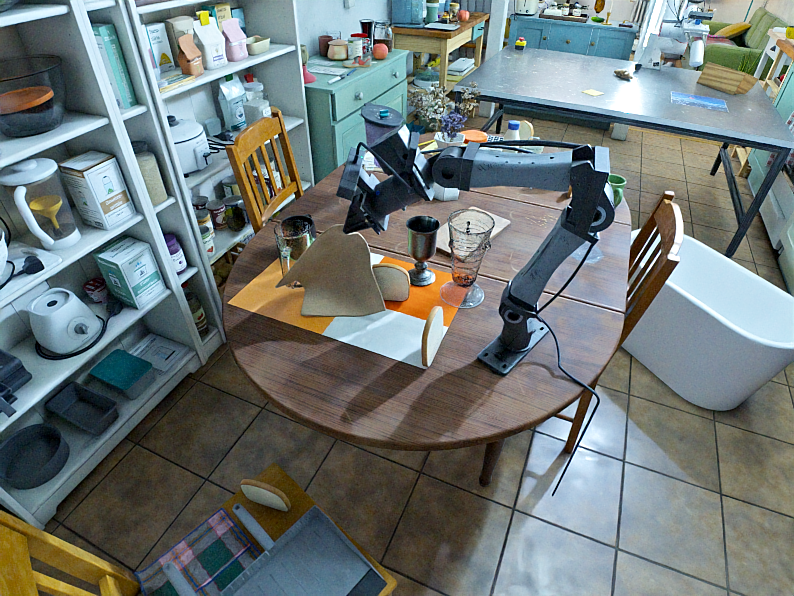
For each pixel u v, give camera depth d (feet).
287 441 5.505
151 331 6.417
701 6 20.030
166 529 4.675
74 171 4.209
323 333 3.427
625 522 4.790
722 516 4.831
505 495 5.025
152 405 5.707
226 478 5.123
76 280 5.224
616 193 4.773
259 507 3.404
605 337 3.438
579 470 5.257
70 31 3.724
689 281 6.604
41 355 4.622
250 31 6.466
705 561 4.472
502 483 5.133
